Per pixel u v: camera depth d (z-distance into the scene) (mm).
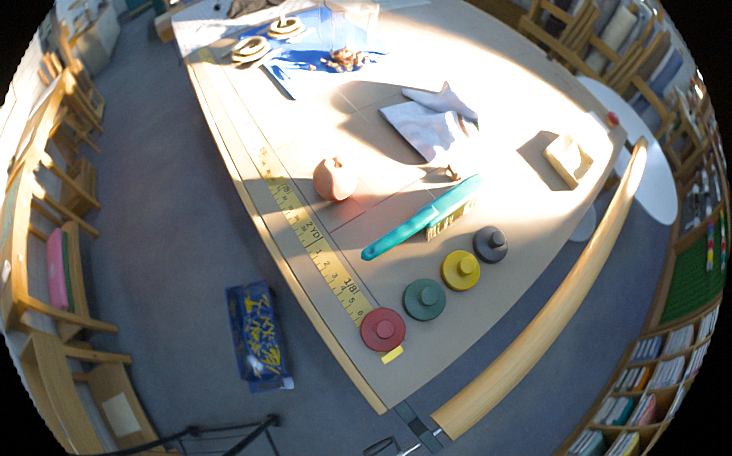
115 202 1520
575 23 1182
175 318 1230
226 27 865
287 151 576
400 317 423
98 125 1780
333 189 468
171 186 1577
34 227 868
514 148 603
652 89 956
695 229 1005
